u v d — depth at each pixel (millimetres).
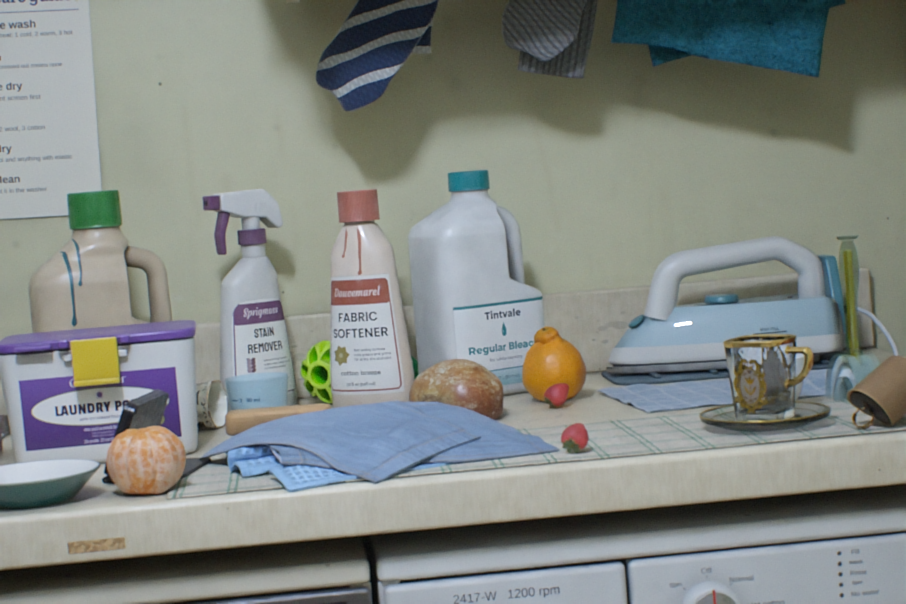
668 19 2002
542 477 1517
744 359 1608
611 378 2056
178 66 2099
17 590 1518
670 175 2164
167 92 2100
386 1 1979
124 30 2090
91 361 1701
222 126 2109
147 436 1519
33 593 1508
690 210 2170
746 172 2173
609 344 2154
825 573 1568
